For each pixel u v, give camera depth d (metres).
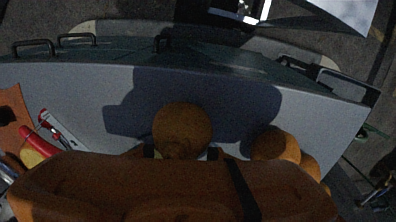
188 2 0.858
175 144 0.136
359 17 0.209
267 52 0.881
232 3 0.859
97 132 0.221
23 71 0.163
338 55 0.991
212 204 0.057
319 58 0.880
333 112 0.202
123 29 0.805
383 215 1.363
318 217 0.059
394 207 1.440
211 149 0.158
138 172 0.091
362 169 1.846
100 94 0.188
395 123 1.362
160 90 0.187
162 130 0.146
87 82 0.179
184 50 0.405
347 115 0.205
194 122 0.150
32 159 0.231
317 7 0.215
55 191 0.059
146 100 0.194
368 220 0.380
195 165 0.107
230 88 0.186
